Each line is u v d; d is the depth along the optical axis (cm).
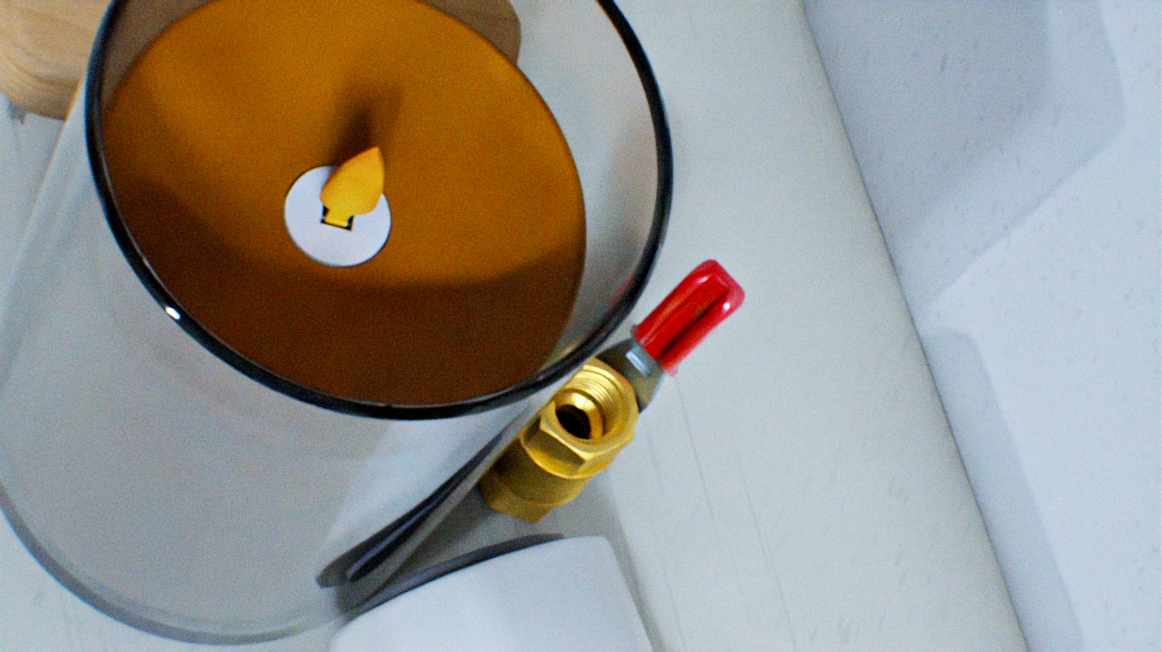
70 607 50.4
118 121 42.7
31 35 50.1
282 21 44.2
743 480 55.2
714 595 54.2
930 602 55.5
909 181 55.7
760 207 57.3
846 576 55.1
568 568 48.1
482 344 43.4
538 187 44.6
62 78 50.2
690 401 55.4
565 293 44.0
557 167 44.7
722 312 49.2
